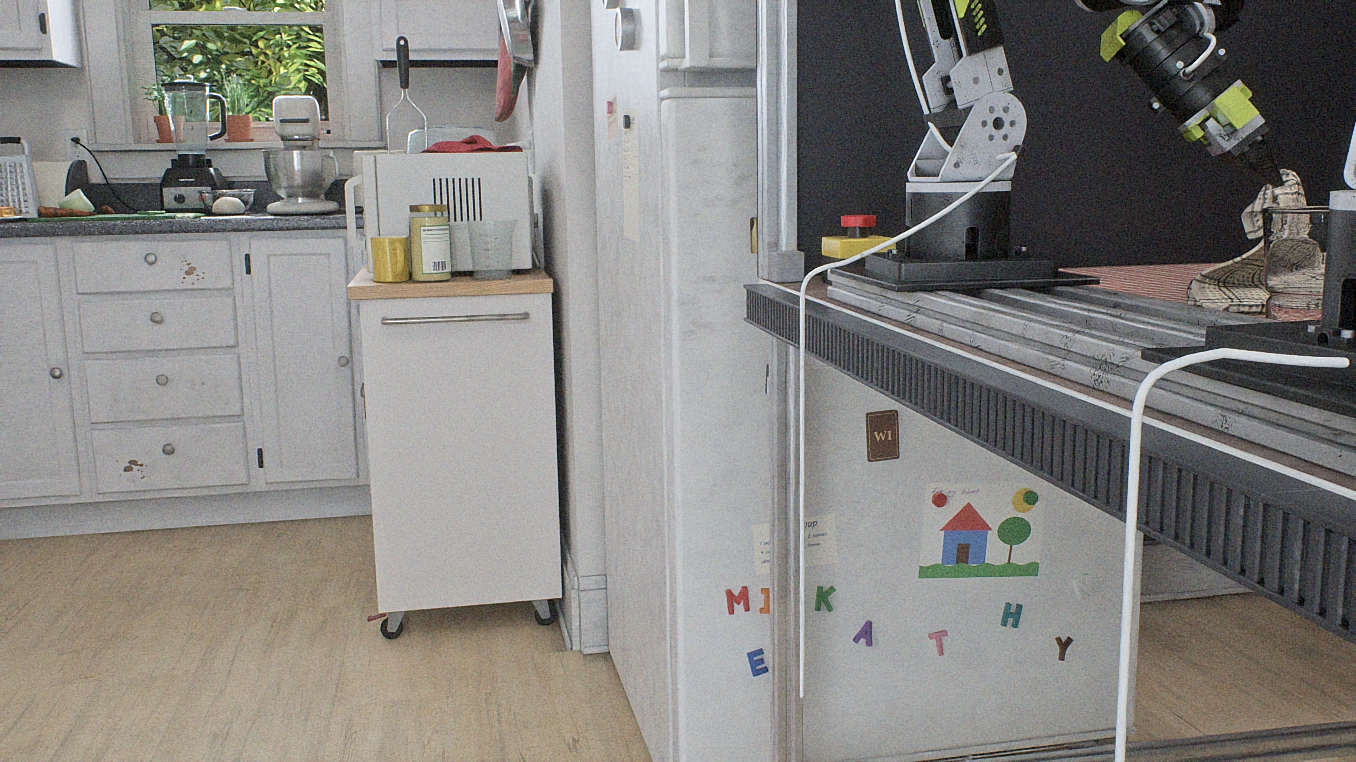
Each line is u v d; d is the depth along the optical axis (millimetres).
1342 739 1710
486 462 2622
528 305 2584
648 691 2045
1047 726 1916
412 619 2803
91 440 3411
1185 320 841
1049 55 1516
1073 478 669
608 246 2231
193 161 3689
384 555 2613
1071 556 1874
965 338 905
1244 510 519
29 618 2851
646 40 1760
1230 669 2450
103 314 3343
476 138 2740
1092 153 1547
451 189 2633
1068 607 1888
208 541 3431
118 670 2541
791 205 1449
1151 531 587
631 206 1958
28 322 3315
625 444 2154
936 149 1121
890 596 1820
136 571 3180
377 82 3933
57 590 3043
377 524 2599
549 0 2578
